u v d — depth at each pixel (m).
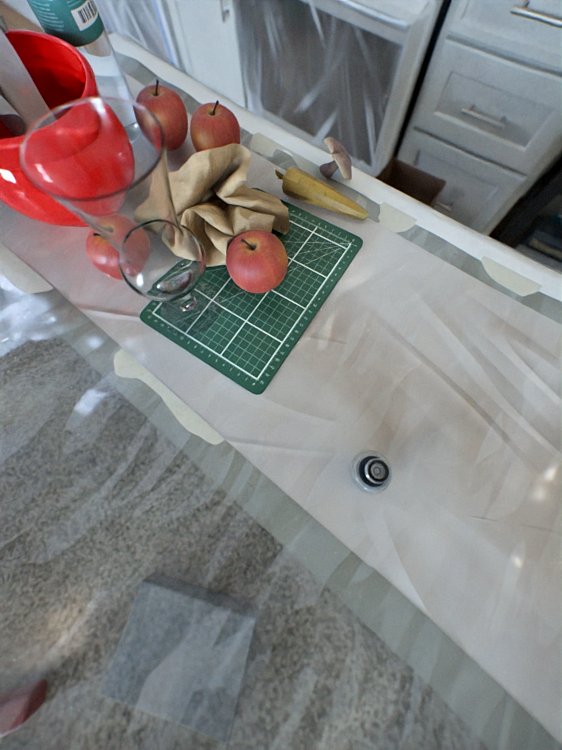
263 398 0.327
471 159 1.044
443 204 1.217
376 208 0.410
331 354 0.342
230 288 0.370
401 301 0.362
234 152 0.341
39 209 0.347
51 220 0.363
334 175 0.432
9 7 2.200
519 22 0.792
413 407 0.320
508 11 0.790
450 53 0.897
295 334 0.348
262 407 0.324
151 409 0.325
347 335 0.349
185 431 0.317
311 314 0.356
